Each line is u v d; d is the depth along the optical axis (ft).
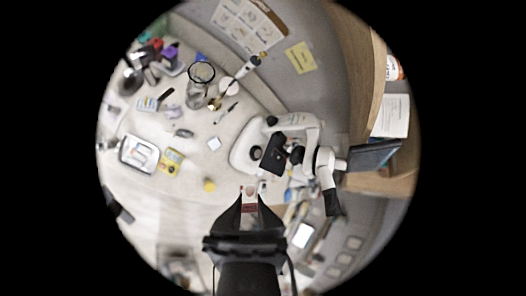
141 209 1.469
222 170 1.319
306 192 4.229
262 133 1.521
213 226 0.210
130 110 0.415
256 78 1.198
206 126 1.134
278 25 0.450
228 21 0.454
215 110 1.178
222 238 0.185
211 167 1.205
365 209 2.515
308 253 3.183
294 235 4.602
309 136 0.838
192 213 3.122
